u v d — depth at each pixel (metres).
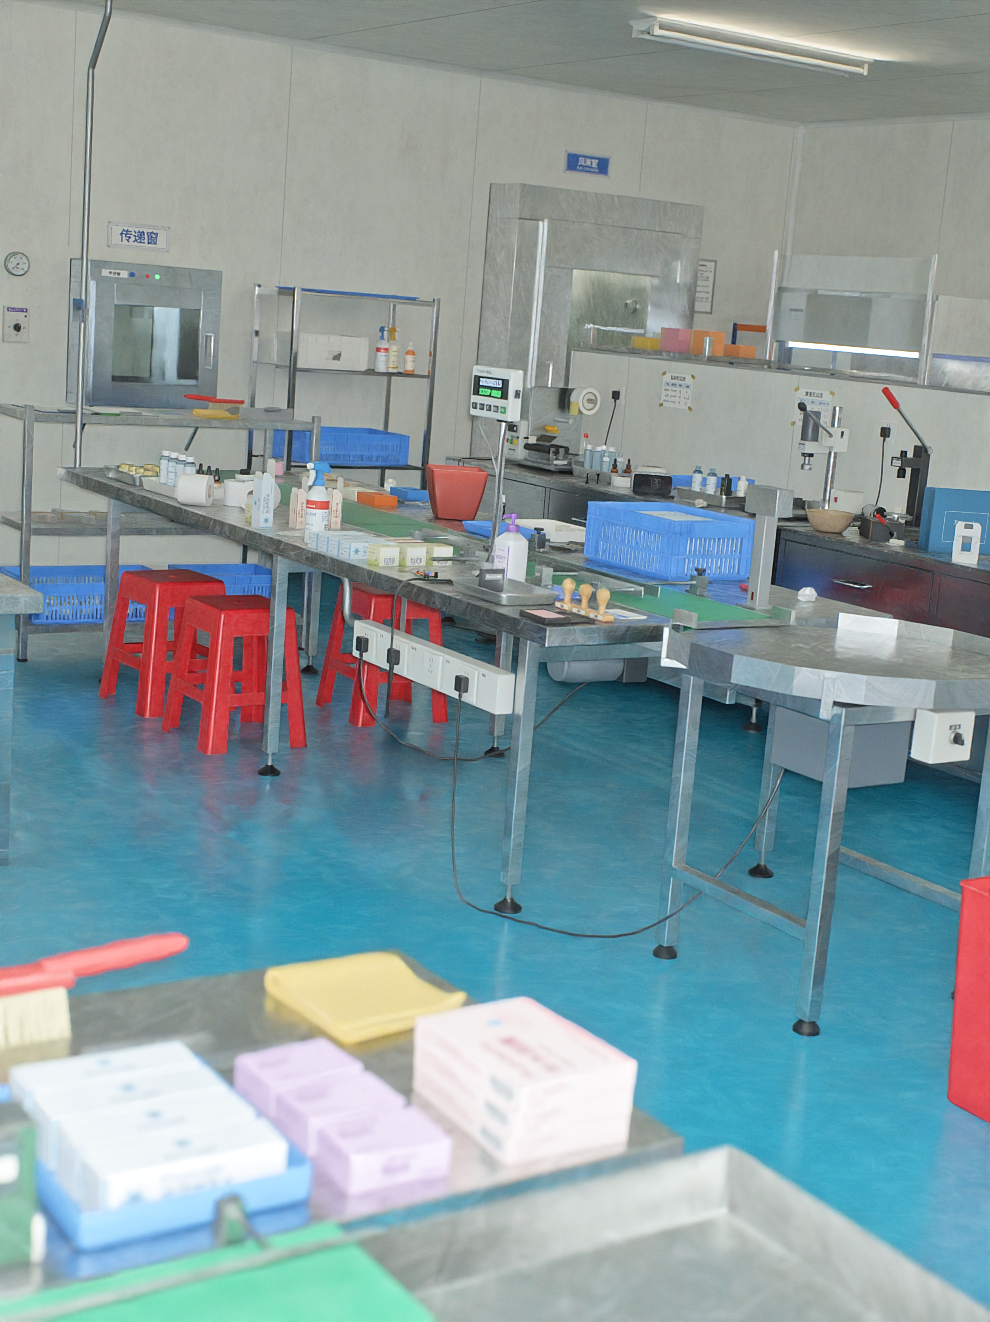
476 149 9.987
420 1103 1.598
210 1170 1.368
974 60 8.224
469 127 9.935
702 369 7.938
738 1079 3.628
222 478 6.748
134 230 9.016
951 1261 2.975
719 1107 3.491
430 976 1.902
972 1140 3.434
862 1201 3.157
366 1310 1.116
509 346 10.009
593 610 4.311
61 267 8.860
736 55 8.186
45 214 8.764
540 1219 1.334
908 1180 3.250
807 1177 3.230
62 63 8.663
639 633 4.273
